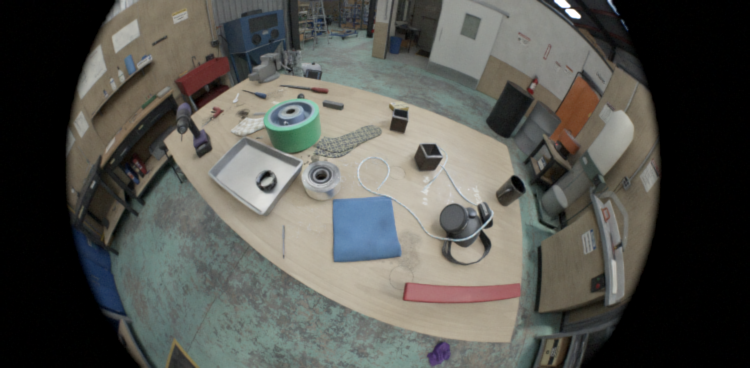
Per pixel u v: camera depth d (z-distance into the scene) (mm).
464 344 717
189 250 950
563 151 1276
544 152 2388
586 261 448
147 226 898
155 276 637
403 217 459
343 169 549
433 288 283
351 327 849
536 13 1465
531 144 2061
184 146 558
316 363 643
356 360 687
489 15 2202
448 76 3808
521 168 1962
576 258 578
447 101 2919
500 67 2964
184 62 1353
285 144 532
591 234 502
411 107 839
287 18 2808
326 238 407
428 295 274
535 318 690
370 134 656
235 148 534
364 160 573
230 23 1521
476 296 263
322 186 444
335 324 854
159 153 1246
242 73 2638
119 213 600
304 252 378
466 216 371
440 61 3626
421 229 439
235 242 1113
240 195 448
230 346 564
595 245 413
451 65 3564
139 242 737
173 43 1006
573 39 1152
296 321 831
